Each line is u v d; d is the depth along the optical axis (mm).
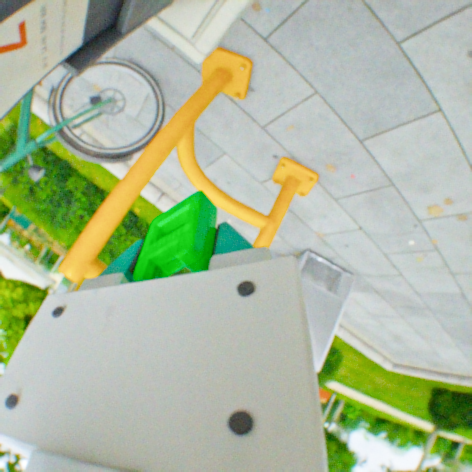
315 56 975
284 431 54
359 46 854
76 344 92
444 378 3577
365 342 4093
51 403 72
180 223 163
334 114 1168
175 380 72
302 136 1376
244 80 1202
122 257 151
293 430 54
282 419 57
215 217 158
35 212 2891
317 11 815
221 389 67
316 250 2331
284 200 1546
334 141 1300
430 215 1350
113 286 115
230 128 1578
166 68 1377
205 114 1569
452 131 918
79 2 156
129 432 61
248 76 1179
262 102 1308
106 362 82
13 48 131
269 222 1488
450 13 589
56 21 151
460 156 979
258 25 963
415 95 893
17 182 2793
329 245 2159
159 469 52
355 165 1359
